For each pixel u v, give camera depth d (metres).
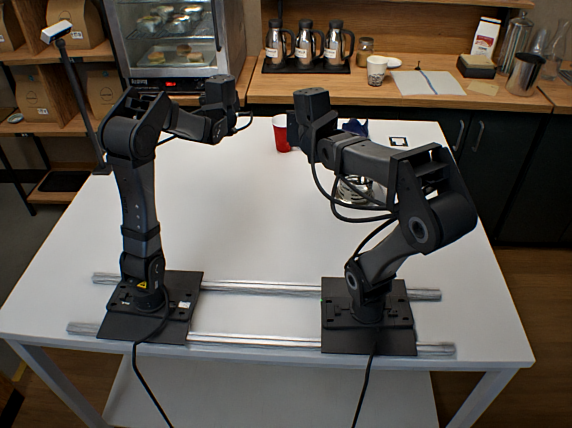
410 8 1.839
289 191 1.188
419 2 1.818
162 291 0.836
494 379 0.856
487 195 1.925
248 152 1.345
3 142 2.497
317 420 1.324
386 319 0.816
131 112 0.707
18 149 2.530
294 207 1.134
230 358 0.819
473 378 1.653
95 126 2.054
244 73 1.889
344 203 0.614
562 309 1.899
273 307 0.884
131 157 0.648
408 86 1.676
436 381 1.649
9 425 1.476
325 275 0.950
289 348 0.800
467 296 0.898
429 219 0.498
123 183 0.695
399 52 1.985
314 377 1.441
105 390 1.623
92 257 0.995
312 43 1.732
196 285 0.897
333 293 0.879
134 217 0.728
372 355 0.751
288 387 1.413
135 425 1.305
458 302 0.886
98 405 1.574
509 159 1.780
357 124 1.371
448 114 1.653
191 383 1.423
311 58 1.776
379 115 1.676
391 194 0.544
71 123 2.086
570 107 1.566
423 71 1.795
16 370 1.675
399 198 0.541
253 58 2.034
